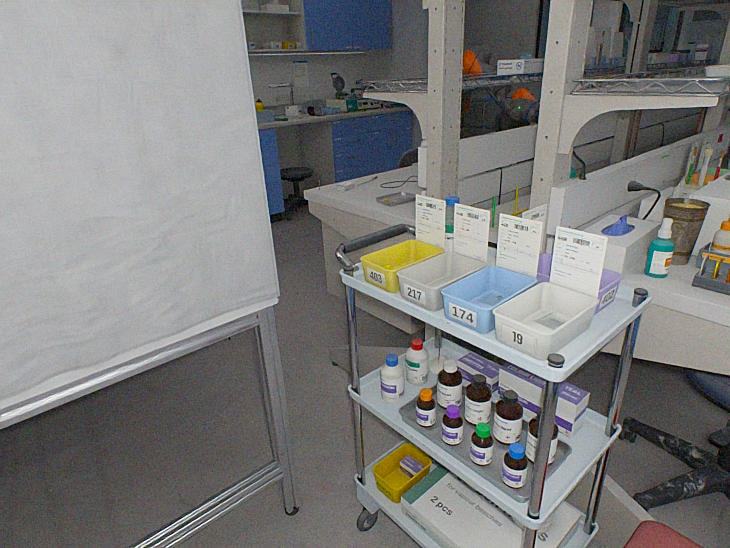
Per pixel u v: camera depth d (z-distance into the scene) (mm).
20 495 1608
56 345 883
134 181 882
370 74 5294
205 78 919
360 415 1273
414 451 1425
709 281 988
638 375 2070
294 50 4291
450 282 947
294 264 3417
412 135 5185
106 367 959
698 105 878
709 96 858
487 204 1716
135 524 1485
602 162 2266
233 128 982
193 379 2179
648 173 1452
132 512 1526
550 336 760
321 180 4825
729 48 1832
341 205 1800
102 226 871
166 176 923
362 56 5153
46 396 908
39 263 823
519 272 975
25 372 853
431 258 1066
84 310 885
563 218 1151
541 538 1142
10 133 742
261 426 1871
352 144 4642
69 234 835
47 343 873
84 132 810
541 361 786
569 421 1060
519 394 1147
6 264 795
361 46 4742
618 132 2225
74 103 789
